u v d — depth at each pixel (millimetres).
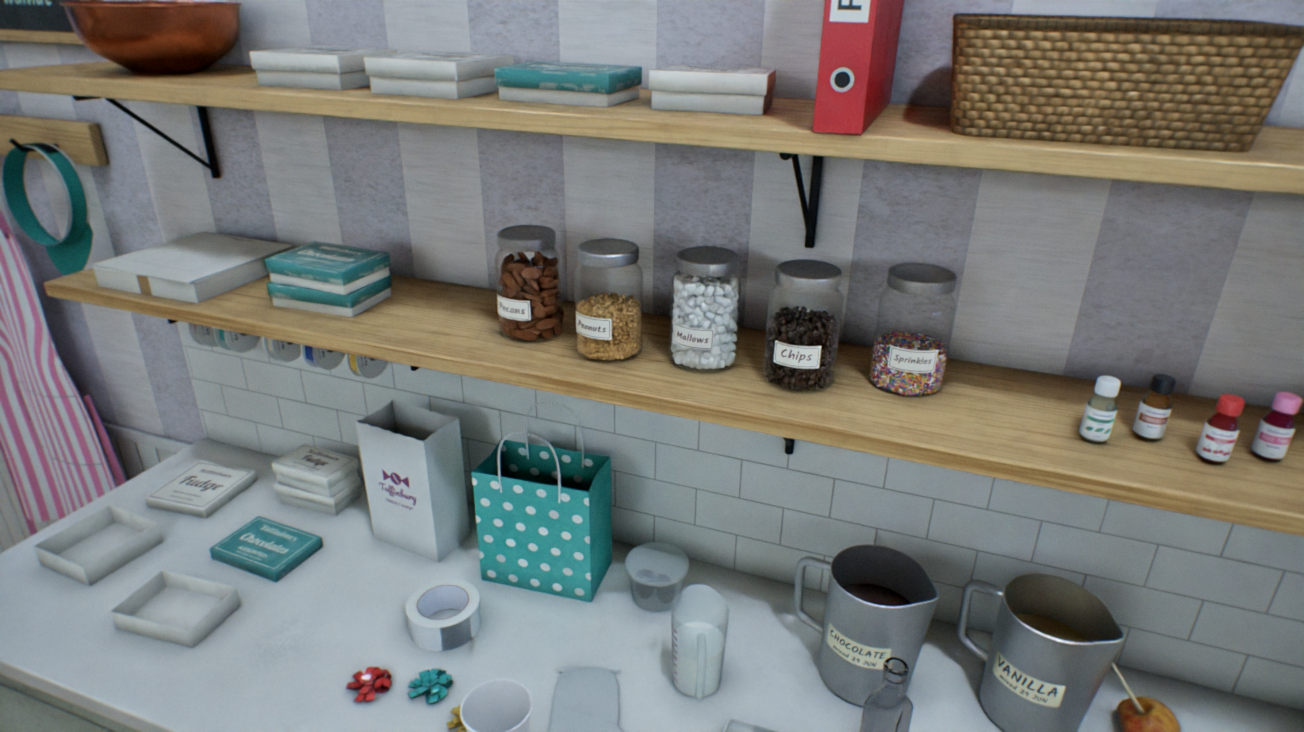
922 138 811
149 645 1261
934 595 1121
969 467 928
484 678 1211
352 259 1283
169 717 1139
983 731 1137
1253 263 985
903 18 1014
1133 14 930
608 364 1125
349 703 1166
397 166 1367
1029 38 768
